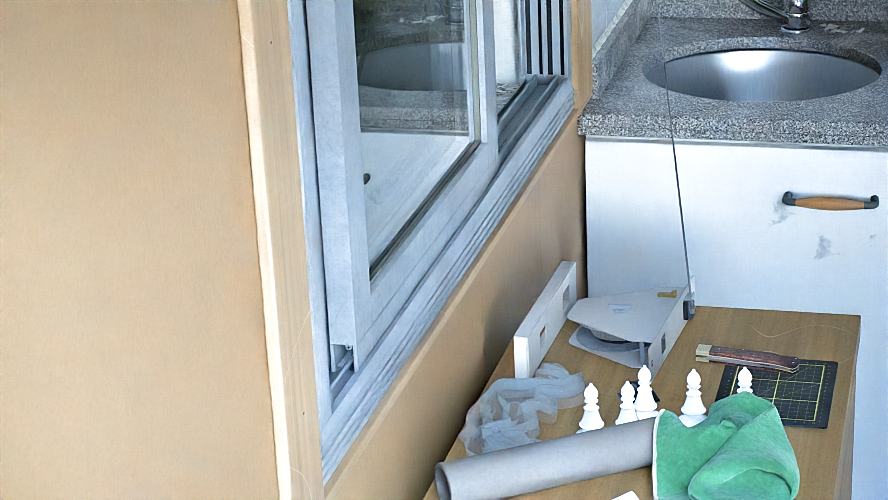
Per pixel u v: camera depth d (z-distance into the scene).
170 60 1.406
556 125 2.770
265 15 1.557
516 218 2.562
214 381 1.525
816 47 3.258
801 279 2.963
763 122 2.858
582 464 2.040
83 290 1.284
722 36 3.304
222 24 1.502
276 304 1.619
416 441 2.127
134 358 1.371
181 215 1.442
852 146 2.888
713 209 2.959
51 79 1.223
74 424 1.281
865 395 3.005
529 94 2.824
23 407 1.208
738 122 2.868
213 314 1.515
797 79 3.291
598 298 2.445
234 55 1.531
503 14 2.858
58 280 1.247
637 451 2.060
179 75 1.424
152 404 1.407
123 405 1.357
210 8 1.476
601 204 3.002
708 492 1.966
